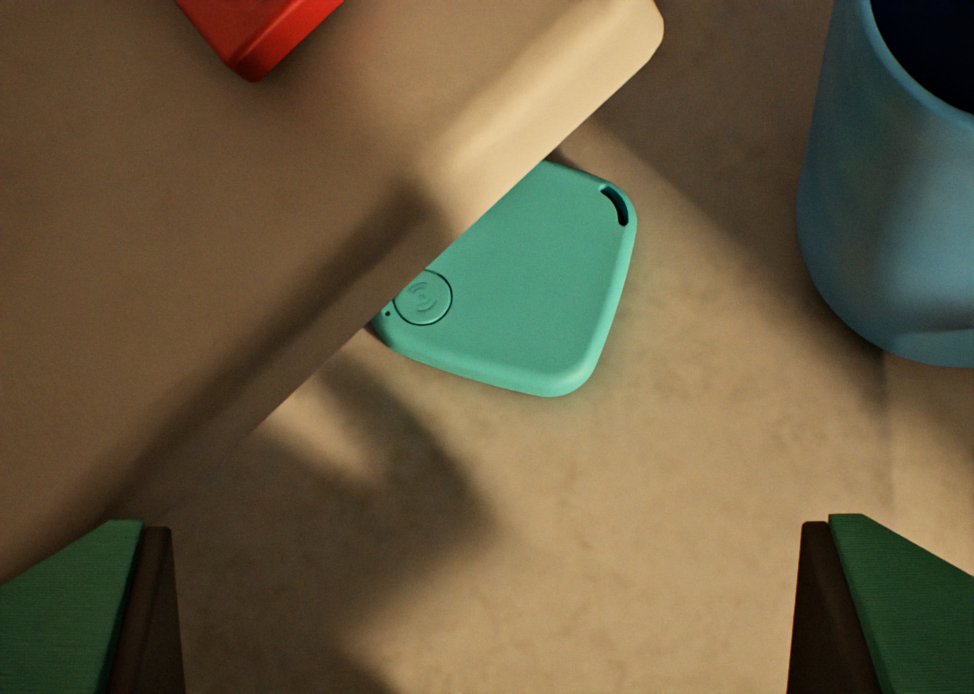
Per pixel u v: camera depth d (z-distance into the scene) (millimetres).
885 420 319
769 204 331
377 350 321
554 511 313
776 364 322
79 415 217
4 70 224
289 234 213
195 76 218
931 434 318
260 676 303
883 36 312
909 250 272
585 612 308
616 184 331
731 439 317
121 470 216
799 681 149
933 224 259
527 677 304
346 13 214
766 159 333
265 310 214
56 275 219
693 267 327
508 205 321
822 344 323
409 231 215
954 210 253
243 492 312
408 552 310
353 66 214
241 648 304
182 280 216
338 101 214
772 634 307
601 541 311
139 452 216
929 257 271
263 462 314
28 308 220
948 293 283
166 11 219
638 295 325
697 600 309
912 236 267
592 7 209
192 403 215
